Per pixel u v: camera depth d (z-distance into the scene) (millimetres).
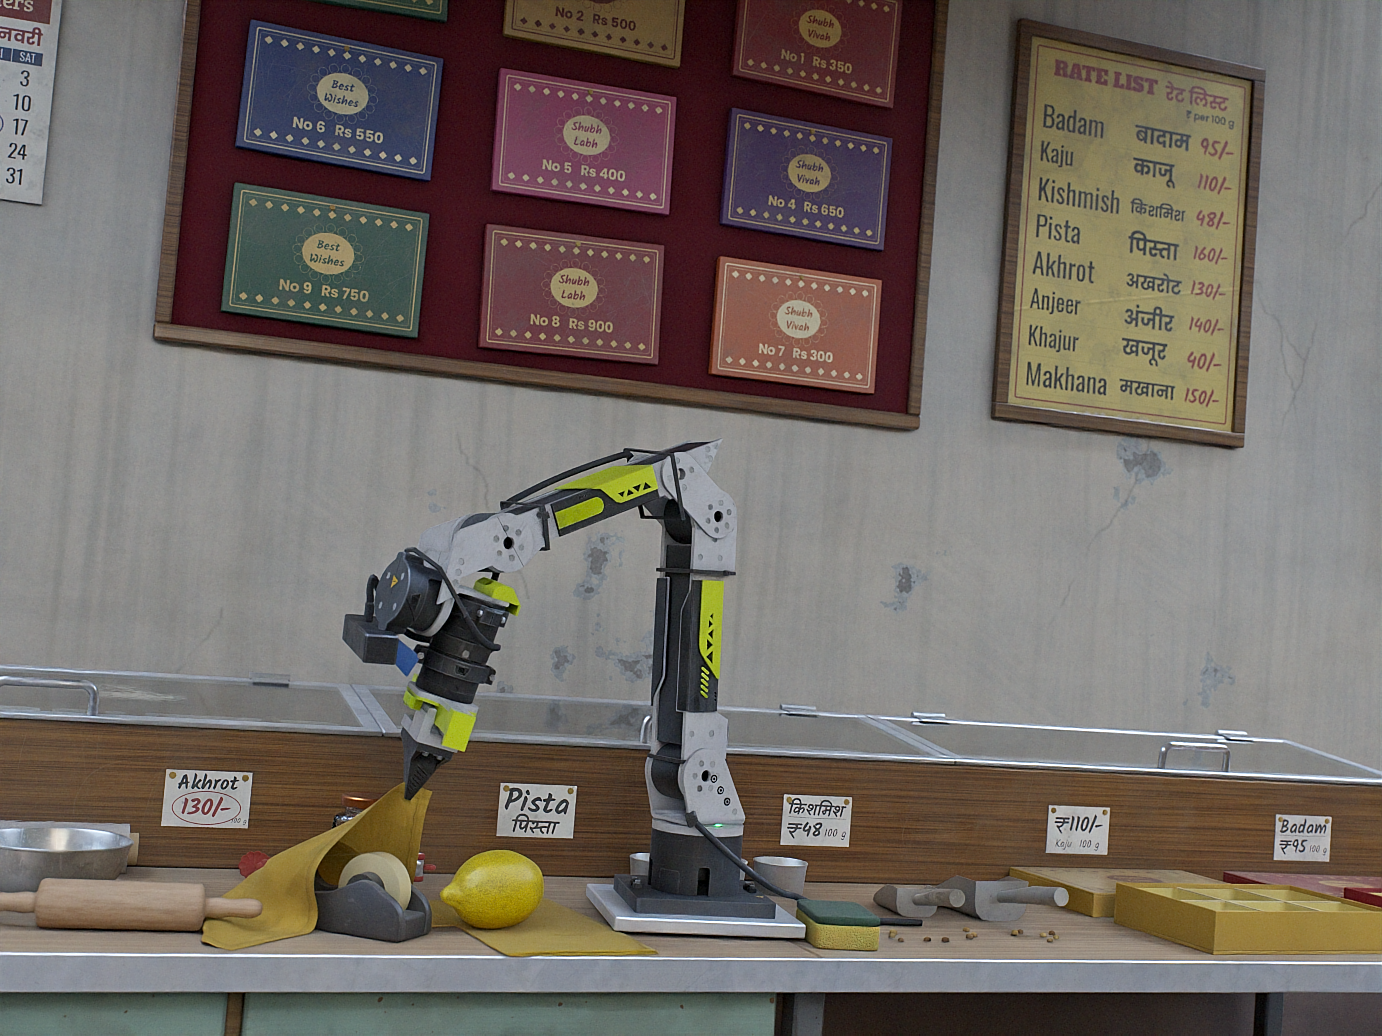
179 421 2155
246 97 2168
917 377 2473
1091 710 2578
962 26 2539
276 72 2181
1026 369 2547
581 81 2316
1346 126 2765
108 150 2136
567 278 2300
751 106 2409
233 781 1842
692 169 2377
